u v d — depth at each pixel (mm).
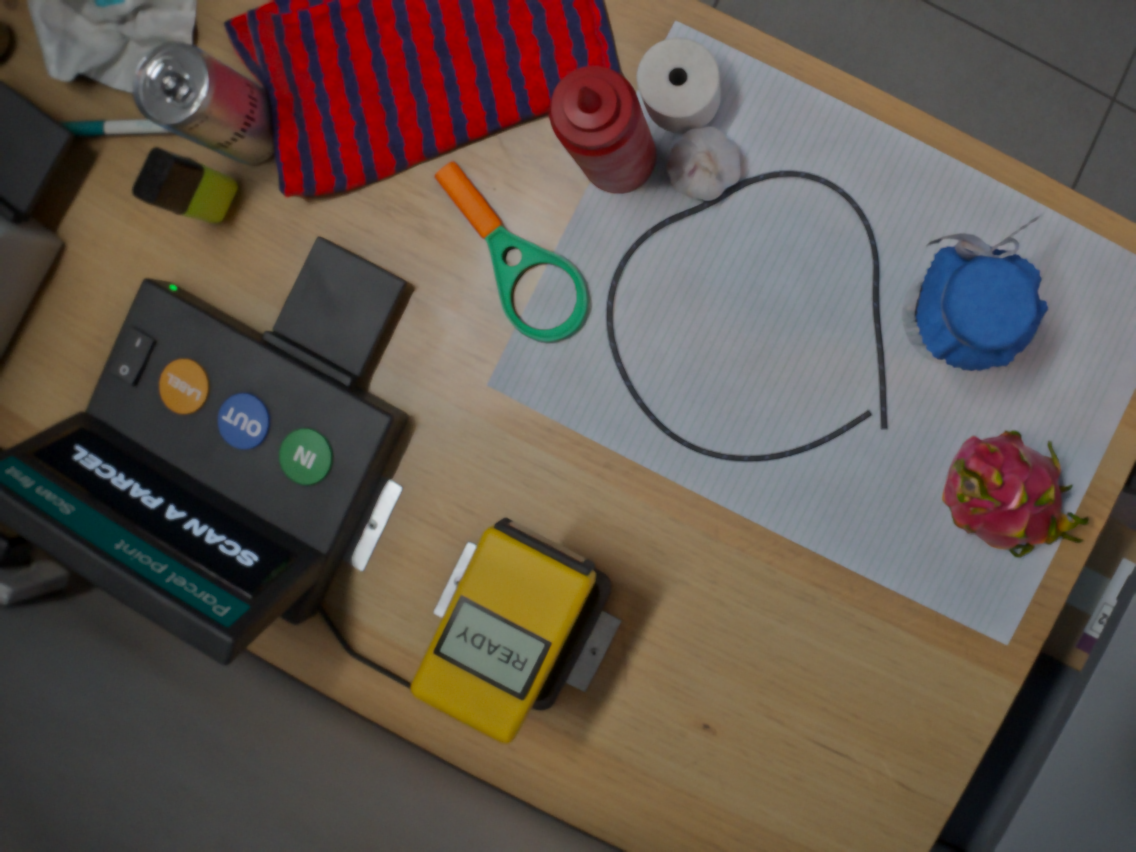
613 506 875
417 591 873
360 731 847
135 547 725
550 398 878
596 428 877
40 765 565
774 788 868
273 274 882
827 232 882
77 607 775
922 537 874
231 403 829
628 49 887
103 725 646
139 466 801
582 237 882
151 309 836
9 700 607
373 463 835
